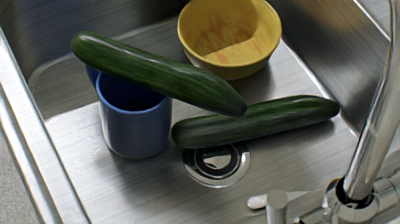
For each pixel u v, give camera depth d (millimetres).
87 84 917
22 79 731
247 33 969
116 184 827
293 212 640
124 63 778
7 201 644
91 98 903
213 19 974
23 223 631
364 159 512
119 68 780
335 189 599
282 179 834
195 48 951
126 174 835
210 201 815
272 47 901
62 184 654
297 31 939
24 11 867
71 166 840
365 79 834
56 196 646
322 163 848
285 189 826
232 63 936
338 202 558
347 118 887
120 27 960
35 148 678
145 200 814
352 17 823
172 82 764
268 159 851
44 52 925
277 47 961
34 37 900
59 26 910
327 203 565
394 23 423
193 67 768
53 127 875
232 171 840
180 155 853
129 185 826
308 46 925
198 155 853
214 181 830
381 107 468
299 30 934
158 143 834
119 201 813
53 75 925
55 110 891
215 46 954
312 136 873
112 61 782
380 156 506
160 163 846
